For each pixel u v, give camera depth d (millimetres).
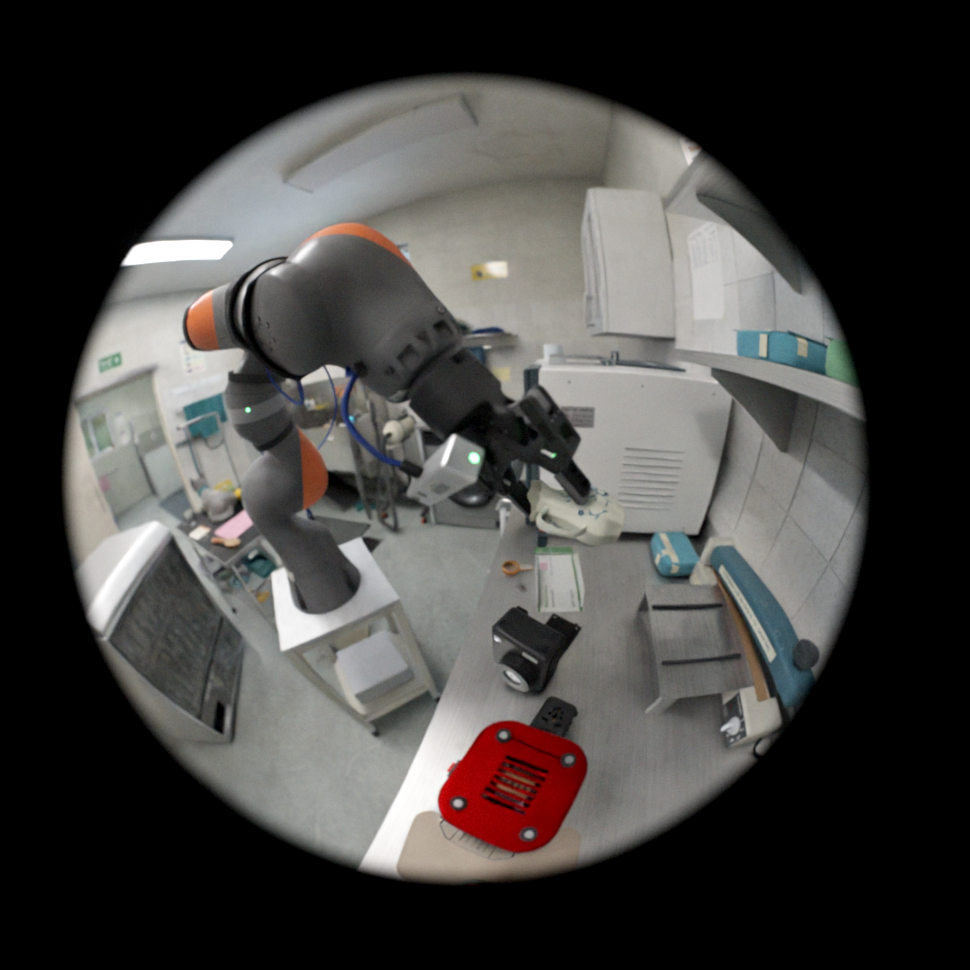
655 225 627
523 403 195
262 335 174
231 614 1481
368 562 881
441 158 1117
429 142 922
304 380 2902
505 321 2048
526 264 1786
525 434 235
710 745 193
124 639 394
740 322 399
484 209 1634
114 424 2816
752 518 415
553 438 201
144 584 623
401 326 189
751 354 237
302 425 3032
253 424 465
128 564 572
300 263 151
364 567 860
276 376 471
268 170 744
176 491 3931
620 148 660
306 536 653
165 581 771
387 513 2595
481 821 95
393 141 821
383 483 3182
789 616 235
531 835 78
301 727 874
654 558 600
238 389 422
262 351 194
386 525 2421
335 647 1321
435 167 1223
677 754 208
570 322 1897
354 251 164
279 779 591
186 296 1716
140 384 3326
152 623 587
